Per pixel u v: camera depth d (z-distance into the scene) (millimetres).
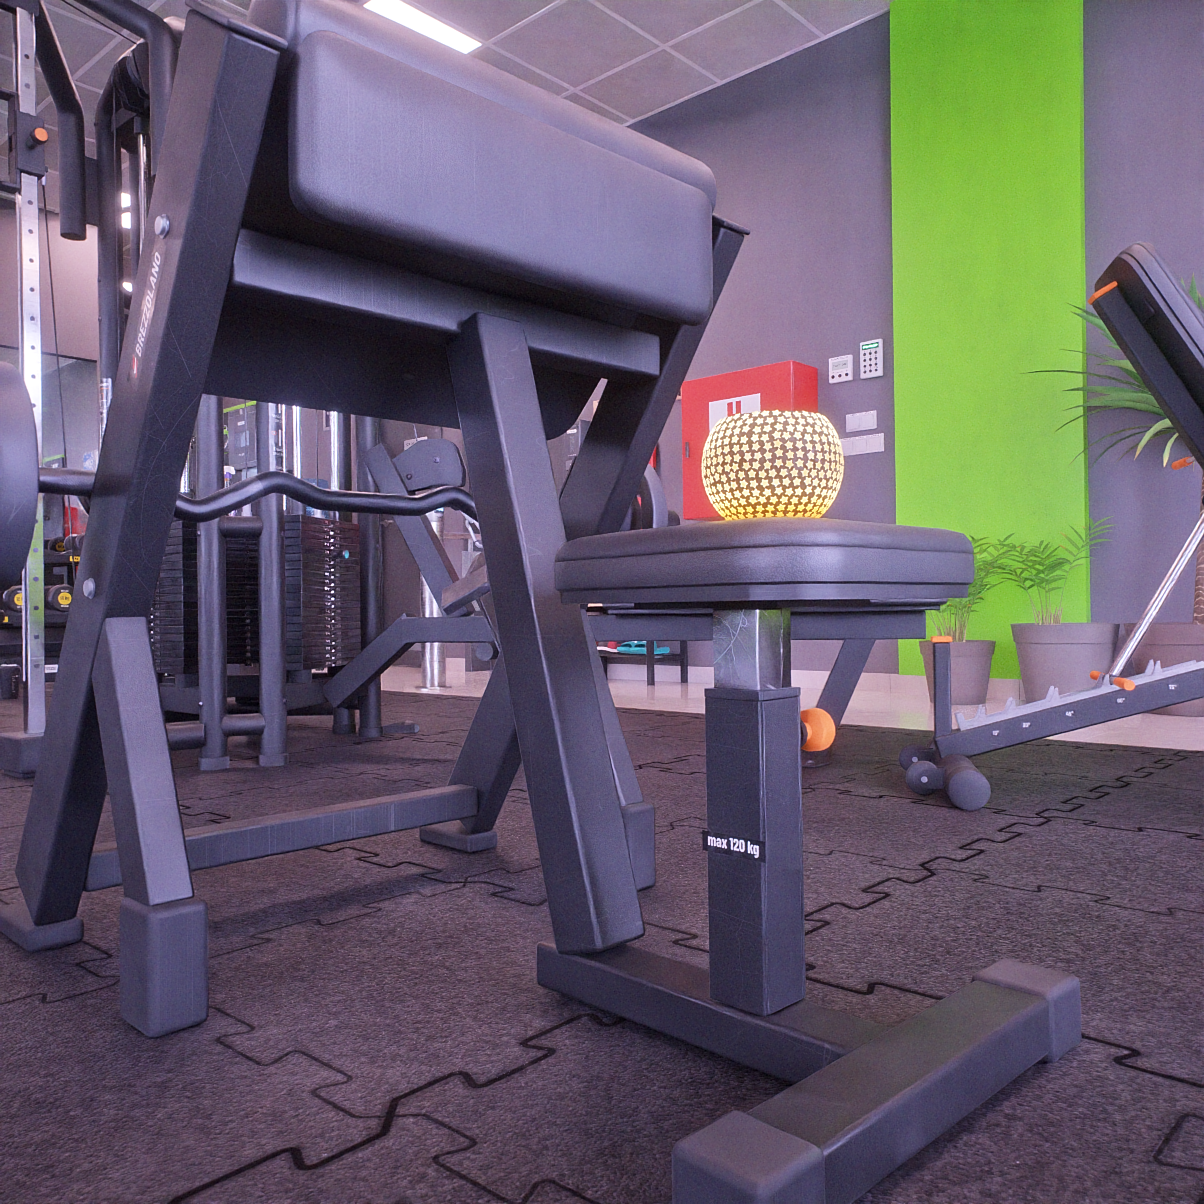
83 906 1456
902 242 4614
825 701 2728
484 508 1144
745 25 4811
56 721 1202
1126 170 4045
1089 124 4136
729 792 904
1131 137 4033
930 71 4527
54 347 6913
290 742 3223
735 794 899
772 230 5130
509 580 1114
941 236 4493
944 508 4485
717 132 5354
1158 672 2171
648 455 1484
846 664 2717
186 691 2811
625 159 1204
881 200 4736
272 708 2741
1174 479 3932
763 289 5166
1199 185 3878
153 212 988
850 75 4842
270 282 1011
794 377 4803
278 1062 942
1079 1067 911
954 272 4454
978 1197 716
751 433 833
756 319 5194
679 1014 944
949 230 4469
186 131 933
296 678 2930
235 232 962
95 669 1115
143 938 999
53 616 6318
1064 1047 926
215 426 2710
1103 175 4101
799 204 5026
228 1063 943
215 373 1147
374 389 1280
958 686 4065
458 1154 779
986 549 4064
